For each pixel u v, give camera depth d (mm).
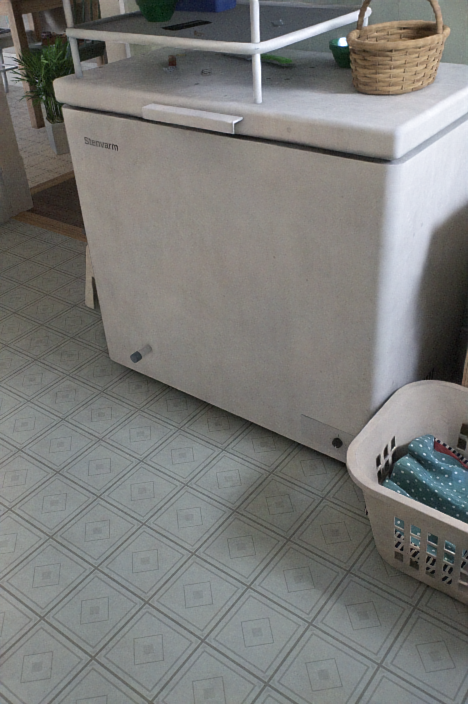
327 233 1360
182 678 1275
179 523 1585
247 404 1776
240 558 1494
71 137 1694
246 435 1823
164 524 1585
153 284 1775
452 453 1564
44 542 1562
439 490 1409
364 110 1269
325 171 1294
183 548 1525
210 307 1682
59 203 3263
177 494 1661
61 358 2175
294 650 1309
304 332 1529
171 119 1415
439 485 1442
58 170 3652
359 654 1294
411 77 1328
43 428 1895
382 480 1509
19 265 2740
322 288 1436
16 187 3131
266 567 1470
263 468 1718
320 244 1384
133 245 1748
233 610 1388
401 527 1405
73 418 1924
